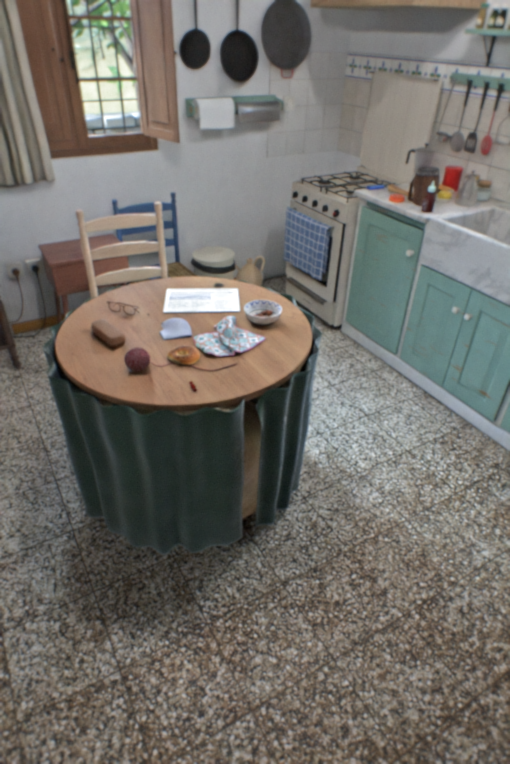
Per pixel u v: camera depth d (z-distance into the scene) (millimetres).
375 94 3185
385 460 2379
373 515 2109
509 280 2177
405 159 3113
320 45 3267
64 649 1631
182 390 1528
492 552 1973
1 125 2554
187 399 1492
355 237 2997
